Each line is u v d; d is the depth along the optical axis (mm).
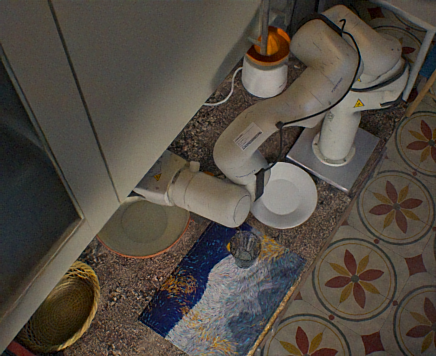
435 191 2653
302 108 1051
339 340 2345
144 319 1489
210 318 1488
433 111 2862
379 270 2482
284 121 1025
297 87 1065
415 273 2471
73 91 729
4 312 868
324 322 2383
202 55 1012
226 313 1494
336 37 1071
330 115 1515
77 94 740
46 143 742
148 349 1453
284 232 1597
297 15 2491
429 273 2469
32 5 580
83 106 767
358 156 1685
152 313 1496
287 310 2411
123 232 1597
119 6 719
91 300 1513
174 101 1010
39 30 611
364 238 2553
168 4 821
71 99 734
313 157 1686
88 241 993
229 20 1033
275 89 1772
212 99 1806
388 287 2445
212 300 1511
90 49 714
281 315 2148
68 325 1479
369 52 1131
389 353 2312
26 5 572
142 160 1019
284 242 1583
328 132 1577
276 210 1620
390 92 1403
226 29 1042
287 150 1717
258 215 1603
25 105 664
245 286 1527
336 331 2363
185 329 1476
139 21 778
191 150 1722
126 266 1559
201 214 1079
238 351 1447
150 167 1065
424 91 2655
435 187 2663
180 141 1737
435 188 2661
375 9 3187
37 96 669
